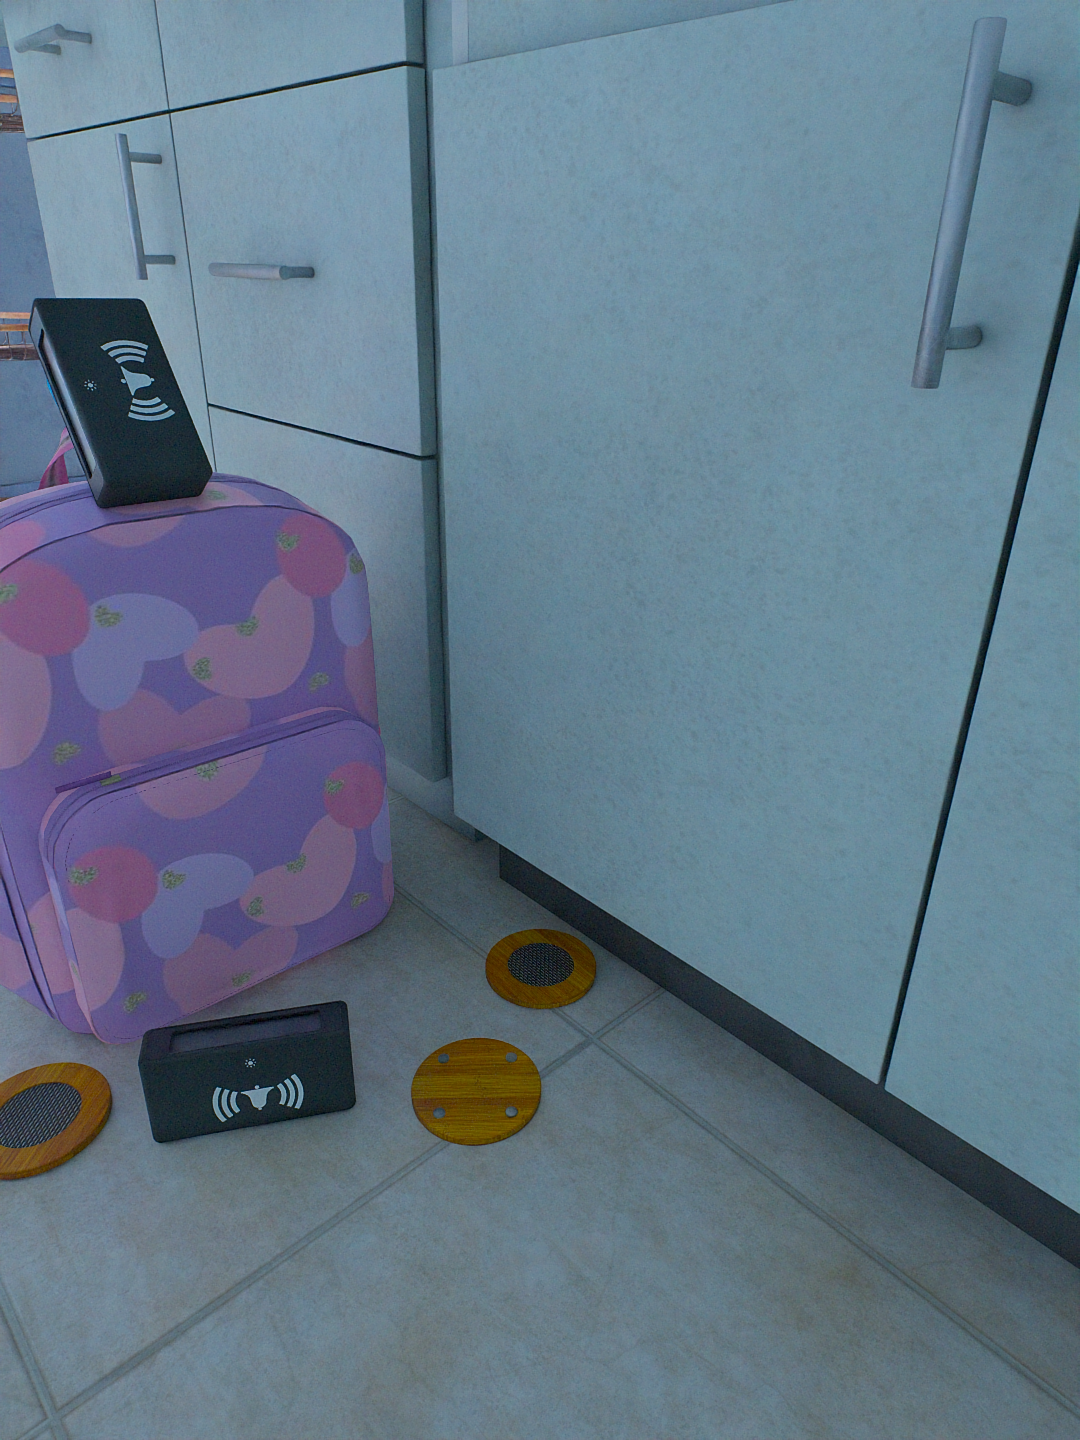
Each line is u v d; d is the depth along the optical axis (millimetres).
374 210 772
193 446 676
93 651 666
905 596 505
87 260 1221
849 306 483
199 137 937
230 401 1046
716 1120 716
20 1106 706
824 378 504
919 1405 539
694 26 501
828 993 624
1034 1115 537
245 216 917
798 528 541
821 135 468
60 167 1200
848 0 442
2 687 634
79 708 673
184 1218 635
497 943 881
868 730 545
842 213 472
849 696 548
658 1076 753
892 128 443
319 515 755
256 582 729
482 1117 706
